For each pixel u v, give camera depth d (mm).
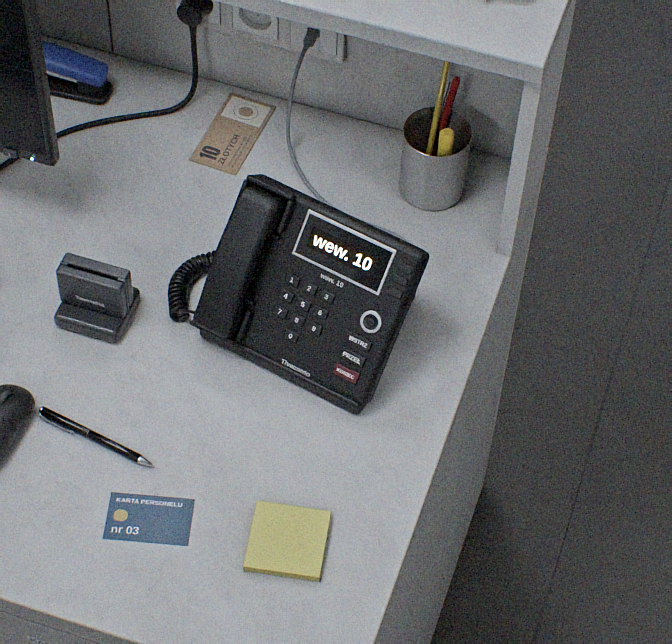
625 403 2708
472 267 1917
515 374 2735
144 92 2062
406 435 1781
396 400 1807
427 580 2068
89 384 1807
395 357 1840
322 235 1763
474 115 1980
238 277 1761
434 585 2206
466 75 1934
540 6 1724
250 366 1827
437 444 1776
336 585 1675
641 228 2925
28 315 1858
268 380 1817
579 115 3078
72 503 1720
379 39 1715
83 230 1931
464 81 1943
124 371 1818
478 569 2523
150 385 1808
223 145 2012
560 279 2853
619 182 2985
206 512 1719
